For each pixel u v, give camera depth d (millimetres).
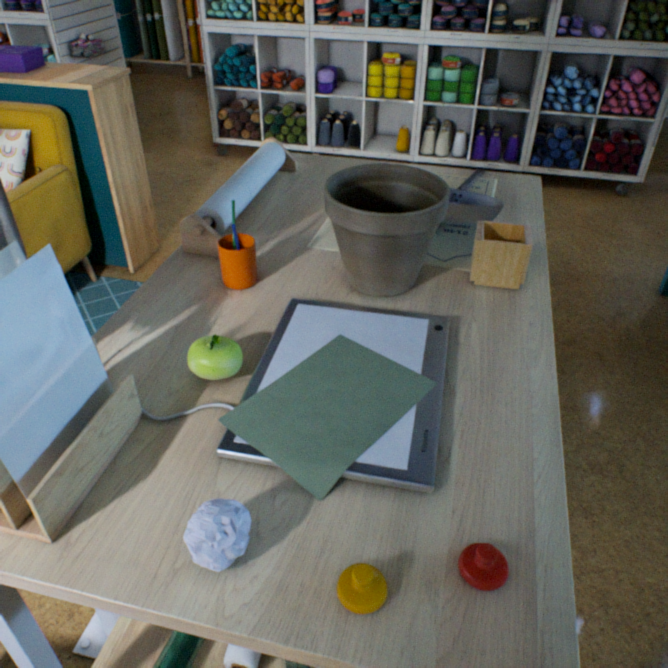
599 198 3824
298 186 1697
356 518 799
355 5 3939
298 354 1046
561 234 3418
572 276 3044
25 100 2613
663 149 4563
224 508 724
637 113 3557
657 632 1580
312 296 1237
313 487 831
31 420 757
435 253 1386
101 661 1234
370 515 803
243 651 1184
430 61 3892
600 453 2083
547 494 833
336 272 1315
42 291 766
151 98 5597
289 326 1114
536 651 661
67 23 4149
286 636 672
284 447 871
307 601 706
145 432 924
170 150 4482
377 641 668
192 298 1228
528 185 1712
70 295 816
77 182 2689
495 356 1080
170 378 1026
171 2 5895
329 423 910
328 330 1104
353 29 3670
